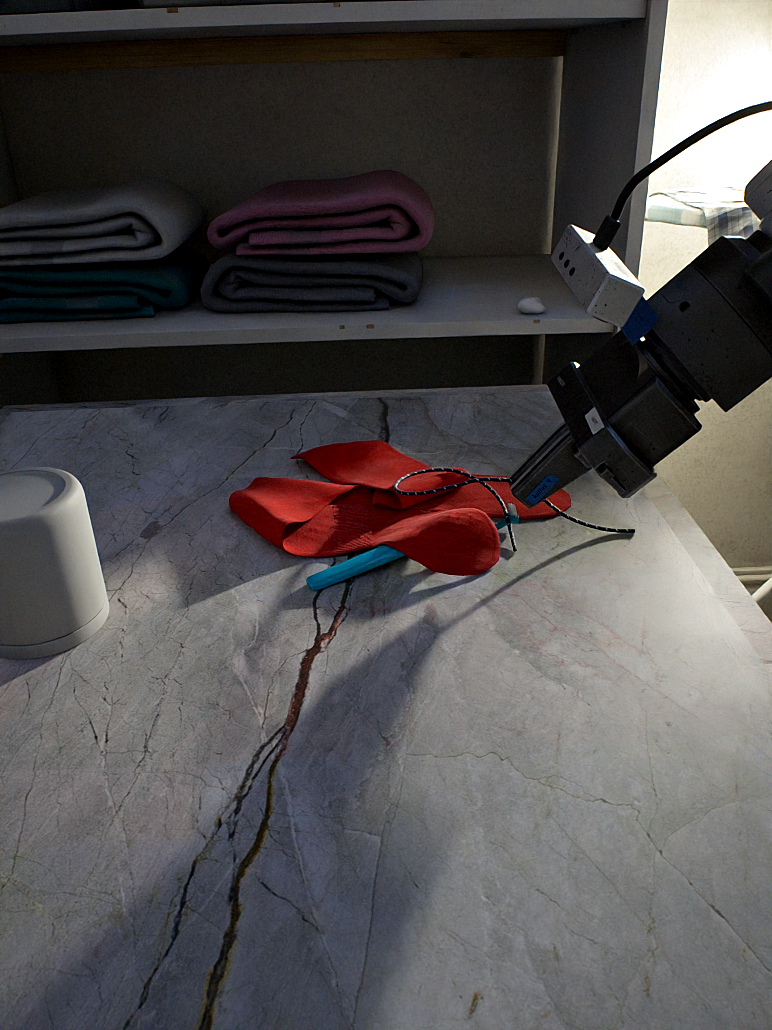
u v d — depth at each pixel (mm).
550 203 1269
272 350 1365
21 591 465
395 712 442
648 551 579
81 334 970
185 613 526
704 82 1193
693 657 476
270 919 336
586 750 415
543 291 1096
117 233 1010
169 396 1397
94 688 464
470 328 982
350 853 364
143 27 819
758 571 1601
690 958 316
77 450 752
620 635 496
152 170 1225
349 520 618
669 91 1197
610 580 548
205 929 332
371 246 987
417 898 343
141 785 401
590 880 349
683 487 1517
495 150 1229
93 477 702
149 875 355
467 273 1195
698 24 1156
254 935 330
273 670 475
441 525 574
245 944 326
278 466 712
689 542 589
